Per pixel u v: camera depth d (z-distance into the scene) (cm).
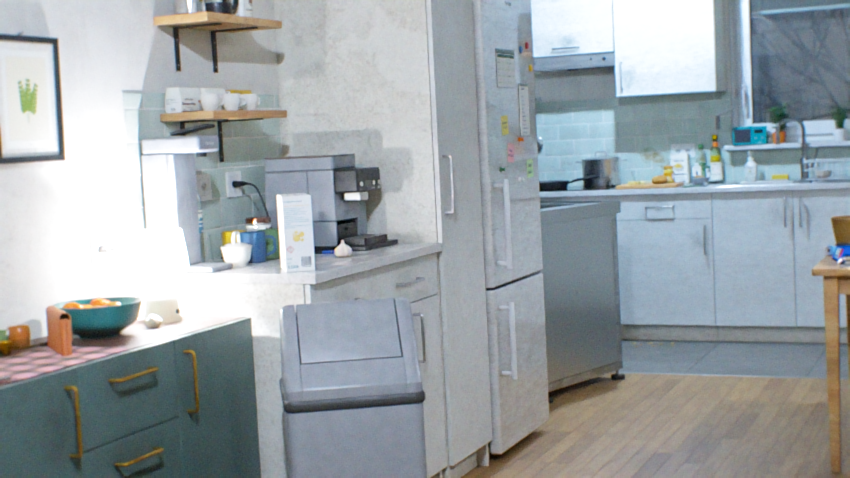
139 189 394.9
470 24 481.2
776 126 752.4
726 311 742.1
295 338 334.6
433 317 450.5
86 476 305.2
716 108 792.4
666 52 766.8
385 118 457.9
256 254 410.1
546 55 796.3
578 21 786.3
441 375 456.3
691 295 749.3
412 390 329.4
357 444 328.5
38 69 351.7
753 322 736.6
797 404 576.3
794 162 777.1
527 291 526.9
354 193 441.0
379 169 449.6
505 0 507.7
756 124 784.2
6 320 341.4
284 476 378.3
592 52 784.6
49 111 355.9
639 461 492.6
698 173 778.5
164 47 408.6
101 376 310.8
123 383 318.7
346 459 328.4
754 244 732.2
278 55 472.6
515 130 516.3
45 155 353.5
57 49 357.9
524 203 525.0
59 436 296.6
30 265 350.2
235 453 365.3
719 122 789.1
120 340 340.1
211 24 407.1
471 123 480.7
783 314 729.5
